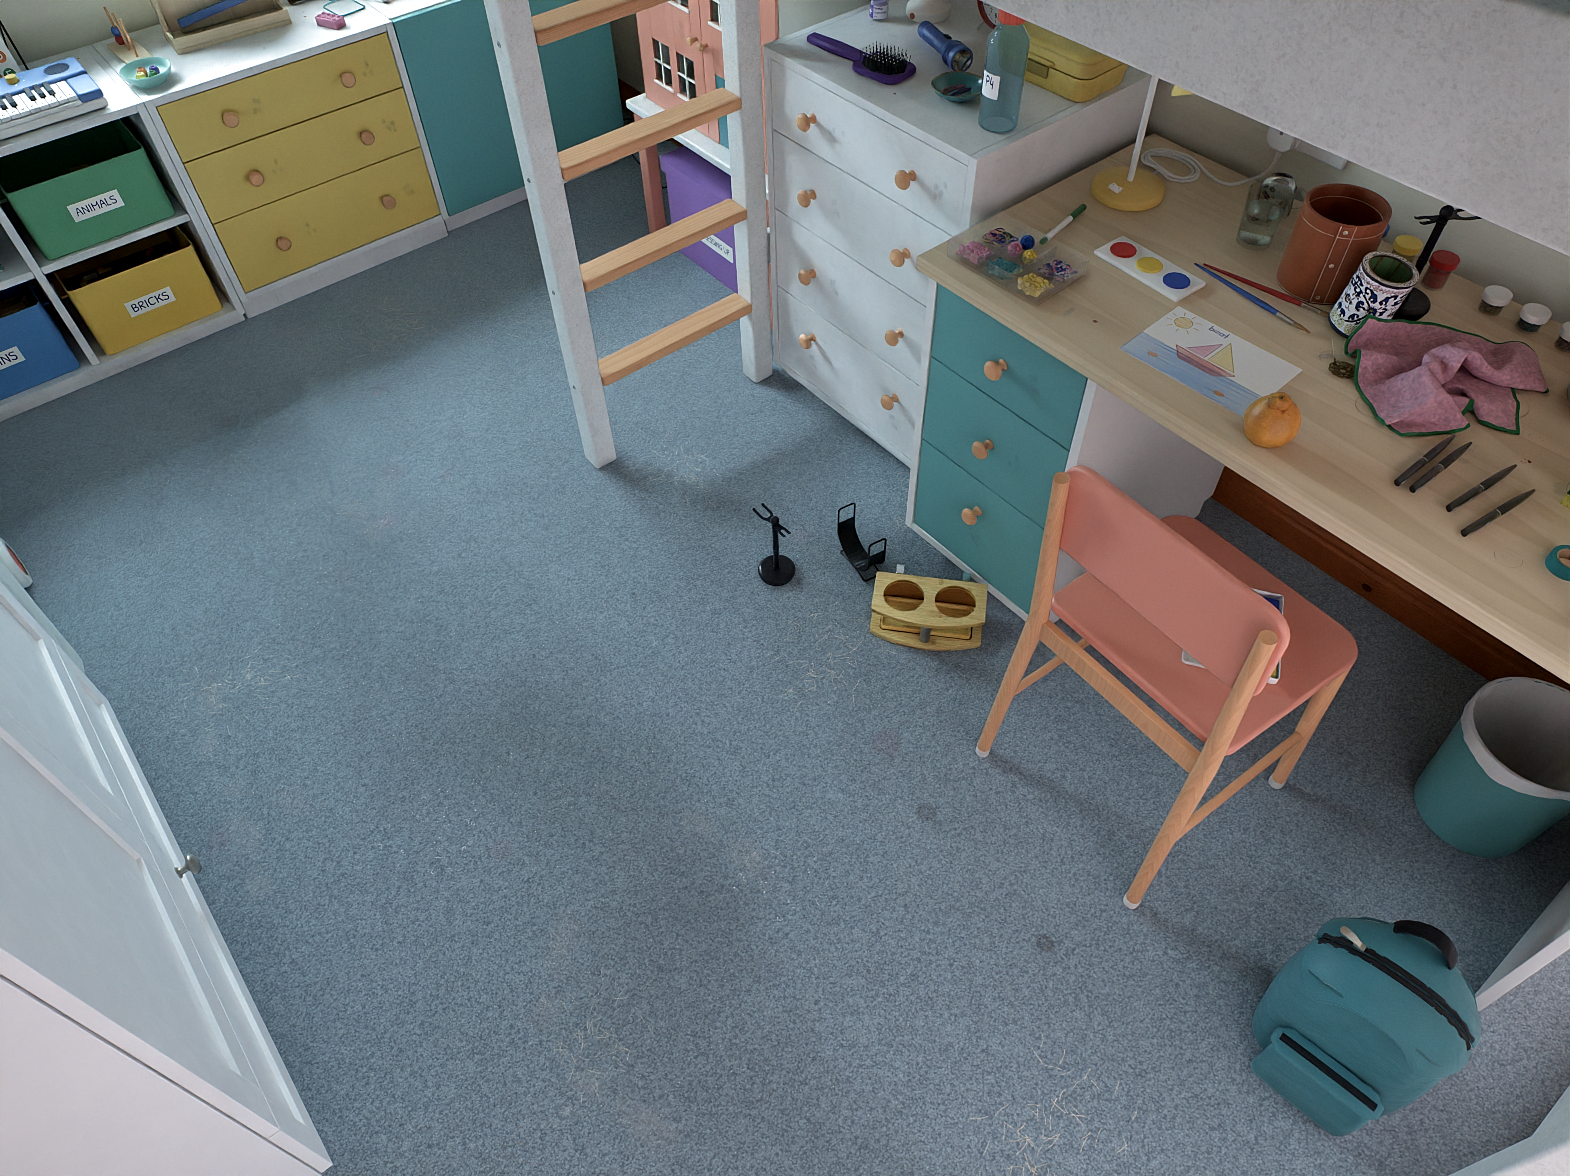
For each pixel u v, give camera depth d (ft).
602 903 5.906
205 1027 4.386
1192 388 5.016
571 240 6.677
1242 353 5.167
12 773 4.001
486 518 7.783
